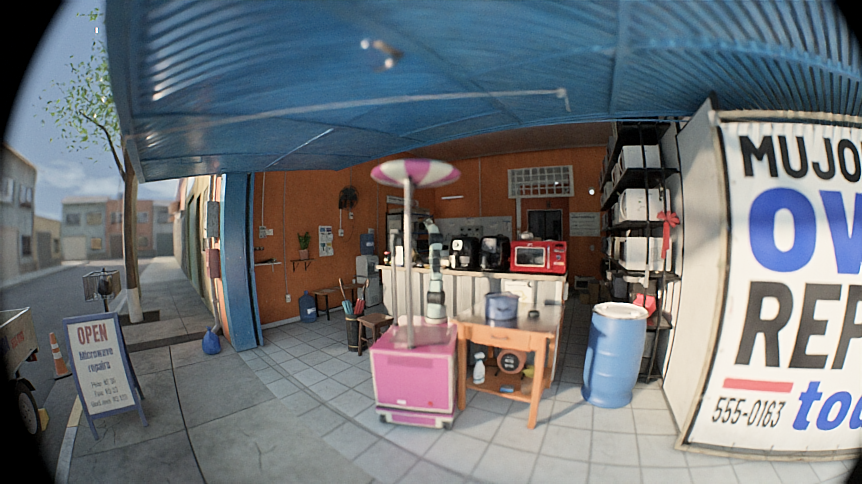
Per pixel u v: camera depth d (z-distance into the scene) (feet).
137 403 2.750
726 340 2.847
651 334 5.967
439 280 6.821
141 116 1.986
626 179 7.075
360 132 6.561
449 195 23.356
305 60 2.611
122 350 2.853
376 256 15.983
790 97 1.854
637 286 7.726
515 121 6.819
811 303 1.631
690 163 4.416
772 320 2.218
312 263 13.158
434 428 5.152
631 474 3.028
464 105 5.371
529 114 6.187
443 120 6.393
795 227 1.911
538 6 2.036
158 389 4.130
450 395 4.922
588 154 17.483
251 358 7.504
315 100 3.936
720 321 3.079
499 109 5.624
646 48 2.378
